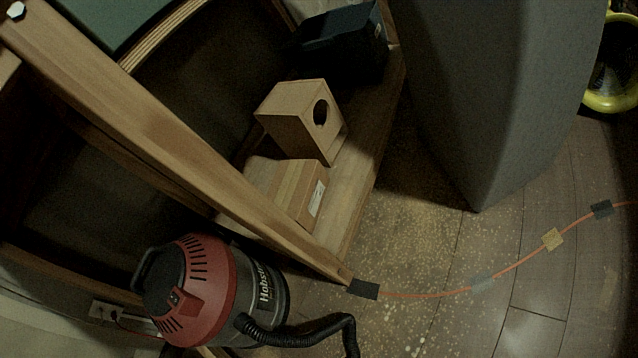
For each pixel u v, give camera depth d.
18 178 0.386
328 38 0.599
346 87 0.783
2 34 0.068
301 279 0.738
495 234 0.460
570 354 0.196
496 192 0.425
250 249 0.916
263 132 0.921
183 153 0.212
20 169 0.387
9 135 0.268
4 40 0.072
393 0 0.349
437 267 0.524
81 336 0.610
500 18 0.150
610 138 0.245
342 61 0.674
